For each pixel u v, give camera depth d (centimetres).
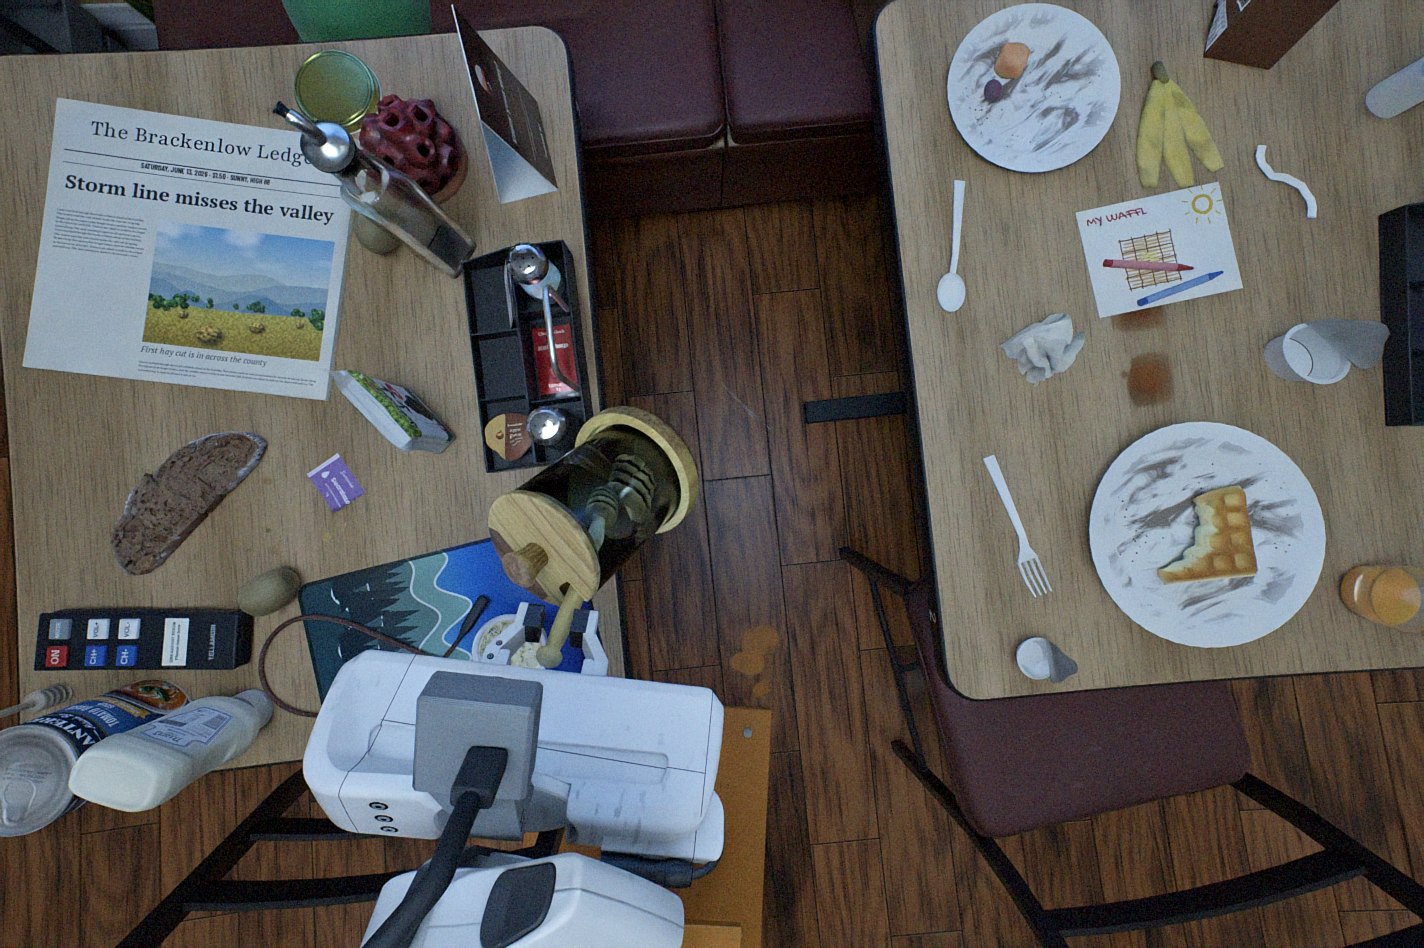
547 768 30.6
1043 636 65.8
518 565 37.8
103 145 67.2
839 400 137.1
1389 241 66.3
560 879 22.2
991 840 91.2
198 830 137.8
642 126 96.7
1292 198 67.6
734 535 140.0
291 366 66.3
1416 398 66.3
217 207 67.0
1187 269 66.7
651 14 97.1
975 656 65.8
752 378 141.3
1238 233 67.4
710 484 140.4
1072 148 66.5
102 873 137.5
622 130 96.8
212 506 65.7
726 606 139.4
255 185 67.1
